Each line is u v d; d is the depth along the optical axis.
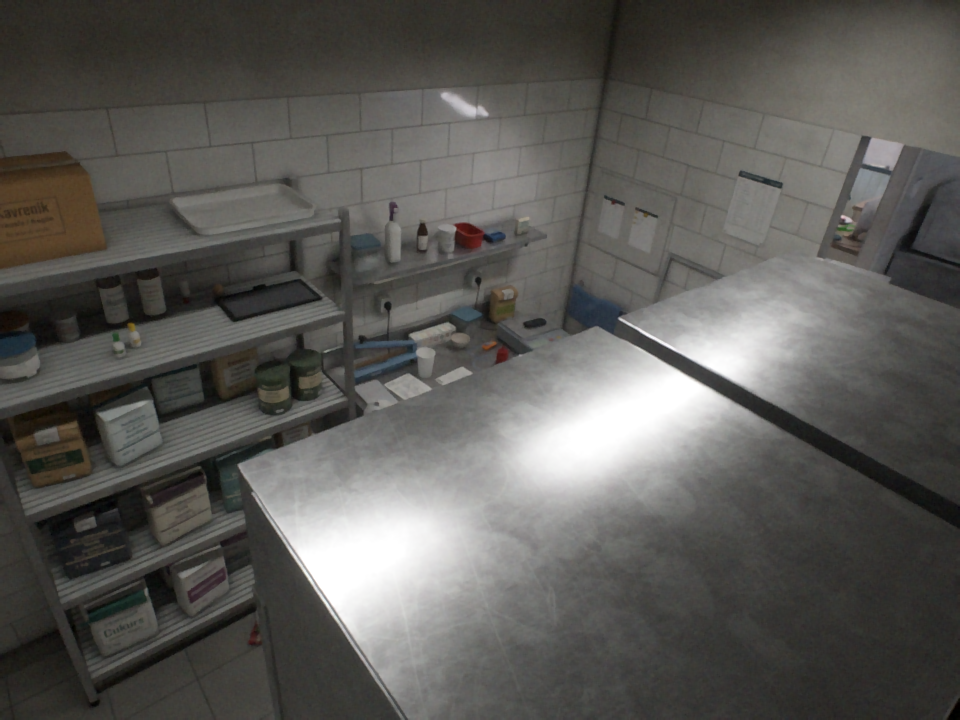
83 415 2.382
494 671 0.603
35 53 1.828
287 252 2.610
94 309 2.238
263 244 2.051
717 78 2.846
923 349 1.213
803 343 1.200
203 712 2.476
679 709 0.584
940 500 0.864
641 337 1.198
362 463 0.836
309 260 2.691
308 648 0.763
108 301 2.104
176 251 1.885
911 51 2.265
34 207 1.694
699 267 3.166
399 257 2.772
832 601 0.699
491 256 3.371
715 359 1.127
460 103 2.815
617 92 3.274
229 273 2.493
